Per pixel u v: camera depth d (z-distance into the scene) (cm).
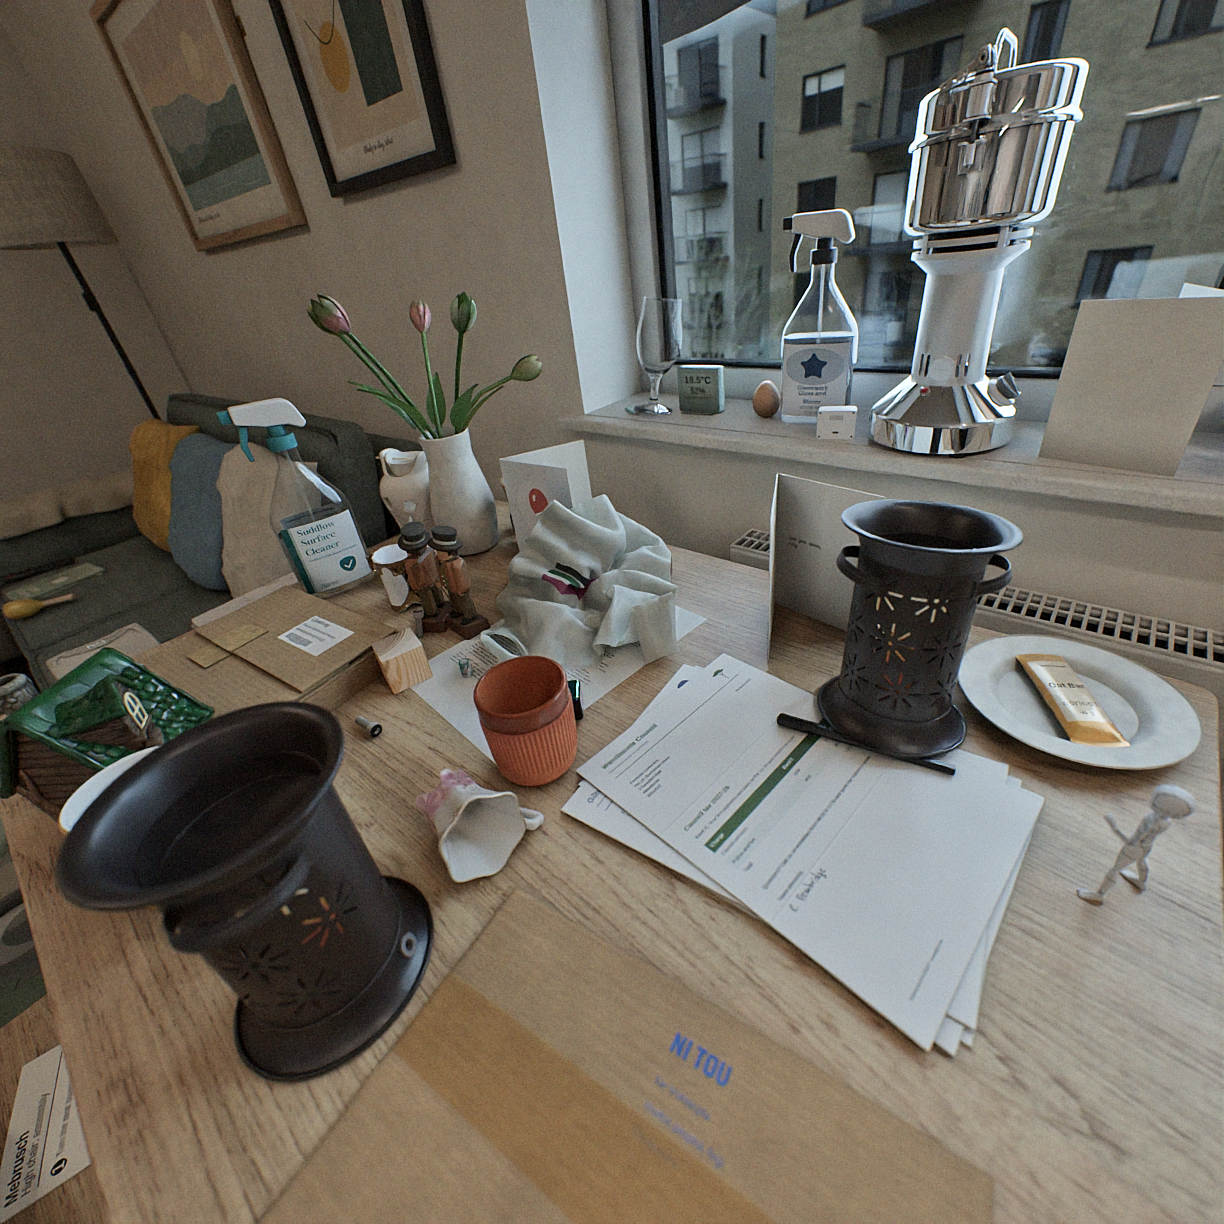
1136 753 44.5
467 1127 30.6
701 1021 33.4
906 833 41.9
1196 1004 32.3
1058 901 37.4
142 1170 31.2
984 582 42.5
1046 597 67.8
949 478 69.0
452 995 36.0
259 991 31.5
